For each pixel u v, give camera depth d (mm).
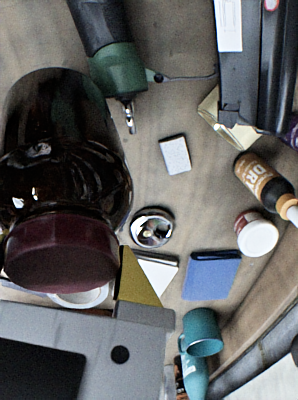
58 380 56
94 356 73
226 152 181
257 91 80
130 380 67
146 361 69
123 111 156
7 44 133
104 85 132
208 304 419
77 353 68
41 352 65
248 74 74
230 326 433
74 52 135
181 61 116
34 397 54
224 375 482
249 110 97
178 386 578
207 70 114
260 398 284
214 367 506
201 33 85
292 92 62
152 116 178
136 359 70
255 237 225
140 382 66
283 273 247
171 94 150
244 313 374
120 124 196
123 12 75
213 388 537
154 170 234
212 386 544
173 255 341
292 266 224
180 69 124
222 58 75
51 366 60
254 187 161
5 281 469
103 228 90
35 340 79
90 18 84
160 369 67
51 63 149
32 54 142
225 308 416
